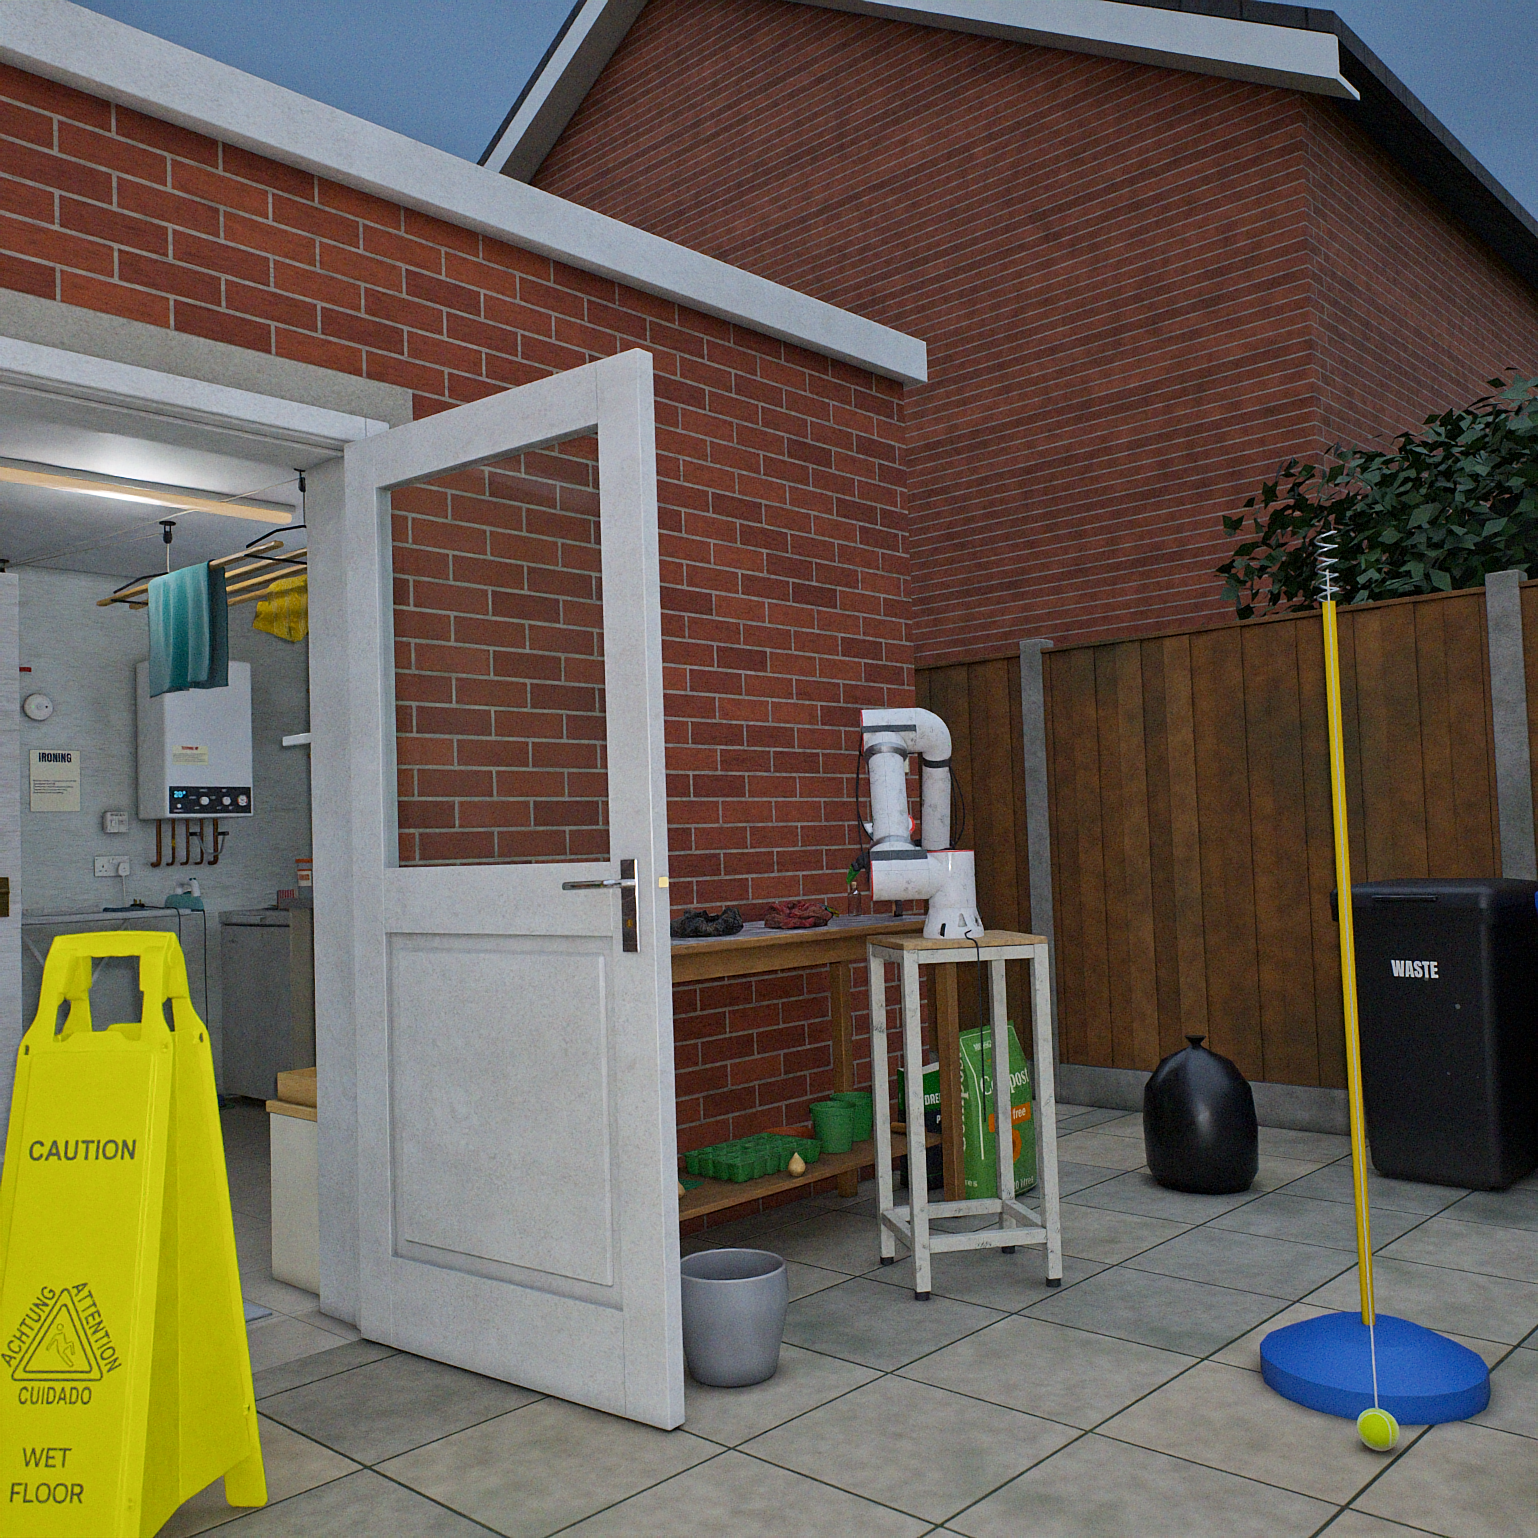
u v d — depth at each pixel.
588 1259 2.720
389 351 3.353
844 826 4.473
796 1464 2.436
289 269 3.176
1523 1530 2.138
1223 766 5.196
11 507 5.049
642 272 3.887
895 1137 4.027
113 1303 2.054
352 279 3.291
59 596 6.106
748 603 4.209
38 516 5.188
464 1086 2.951
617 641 2.692
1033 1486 2.325
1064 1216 3.957
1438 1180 4.180
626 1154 2.655
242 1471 2.344
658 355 3.996
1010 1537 2.160
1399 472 6.014
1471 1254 3.498
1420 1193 4.087
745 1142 3.808
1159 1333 3.012
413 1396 2.804
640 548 2.660
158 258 2.958
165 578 4.871
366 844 3.159
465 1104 2.948
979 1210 3.610
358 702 3.186
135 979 6.245
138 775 6.281
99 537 5.426
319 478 3.403
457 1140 2.961
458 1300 2.941
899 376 4.766
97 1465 2.005
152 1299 2.056
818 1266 3.568
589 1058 2.728
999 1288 3.345
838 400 4.574
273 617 5.109
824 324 4.449
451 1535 2.228
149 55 2.909
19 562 5.802
